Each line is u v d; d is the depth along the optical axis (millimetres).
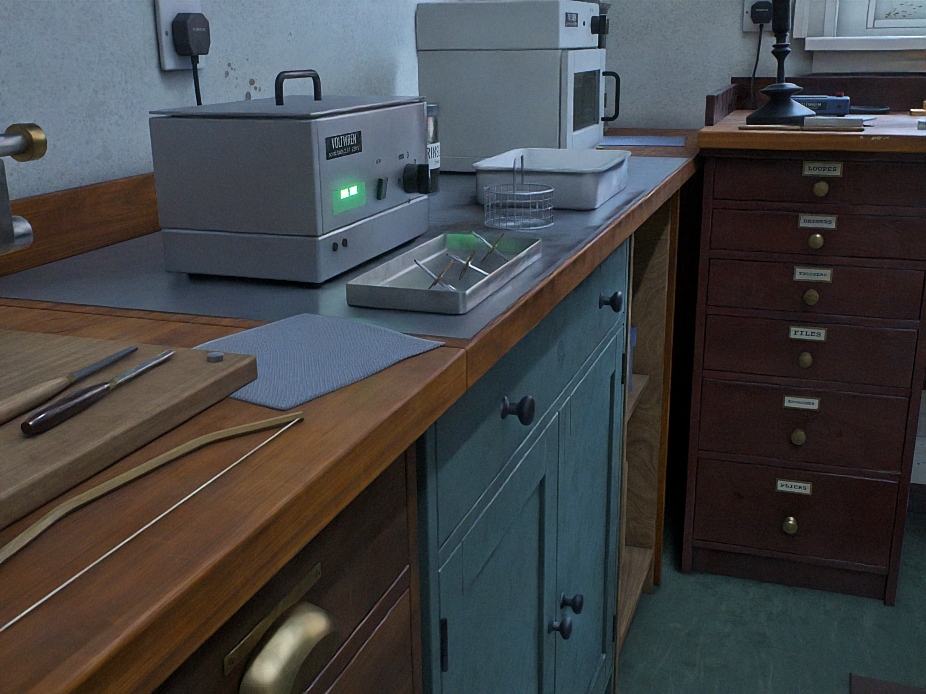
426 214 1143
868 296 1898
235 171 912
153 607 408
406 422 645
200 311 851
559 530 1228
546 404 1112
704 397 2061
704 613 2037
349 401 638
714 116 1953
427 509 785
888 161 1828
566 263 1021
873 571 2044
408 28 1912
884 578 2061
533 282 937
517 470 1021
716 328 2013
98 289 933
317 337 773
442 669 848
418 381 673
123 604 410
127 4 1155
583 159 1525
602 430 1471
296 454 557
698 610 2048
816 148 1809
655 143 2142
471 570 904
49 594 412
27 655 377
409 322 810
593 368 1336
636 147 2078
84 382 624
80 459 519
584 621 1469
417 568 773
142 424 565
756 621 2007
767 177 1899
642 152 1987
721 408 2056
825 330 1940
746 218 1933
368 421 604
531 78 1596
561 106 1594
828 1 2278
